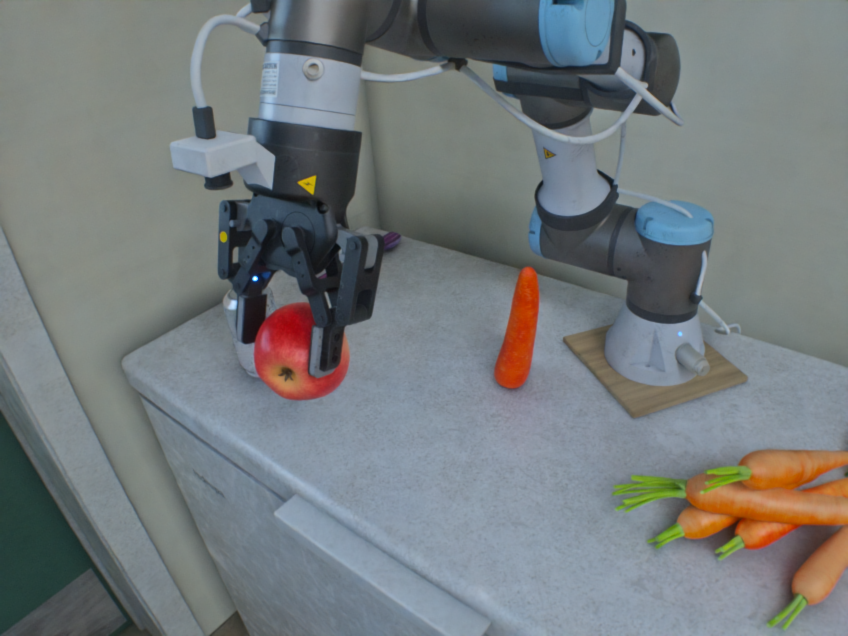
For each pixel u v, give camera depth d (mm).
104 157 803
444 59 457
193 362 856
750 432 664
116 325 894
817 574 469
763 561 522
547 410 724
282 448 697
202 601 1213
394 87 1118
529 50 358
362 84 1155
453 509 607
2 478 1034
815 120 710
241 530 891
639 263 686
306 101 354
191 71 311
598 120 901
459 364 813
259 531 833
